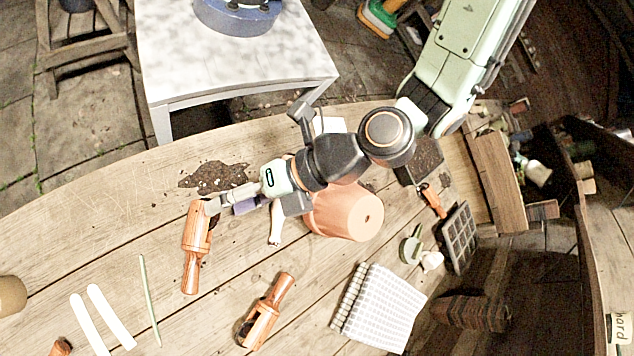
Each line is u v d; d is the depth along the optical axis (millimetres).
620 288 320
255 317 281
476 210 945
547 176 939
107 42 441
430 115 167
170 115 844
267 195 199
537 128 2266
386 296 384
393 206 544
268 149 364
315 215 320
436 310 538
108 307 161
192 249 229
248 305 292
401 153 172
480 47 117
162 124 270
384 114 169
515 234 813
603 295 345
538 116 2201
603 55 1337
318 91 488
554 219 760
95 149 583
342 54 1764
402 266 527
